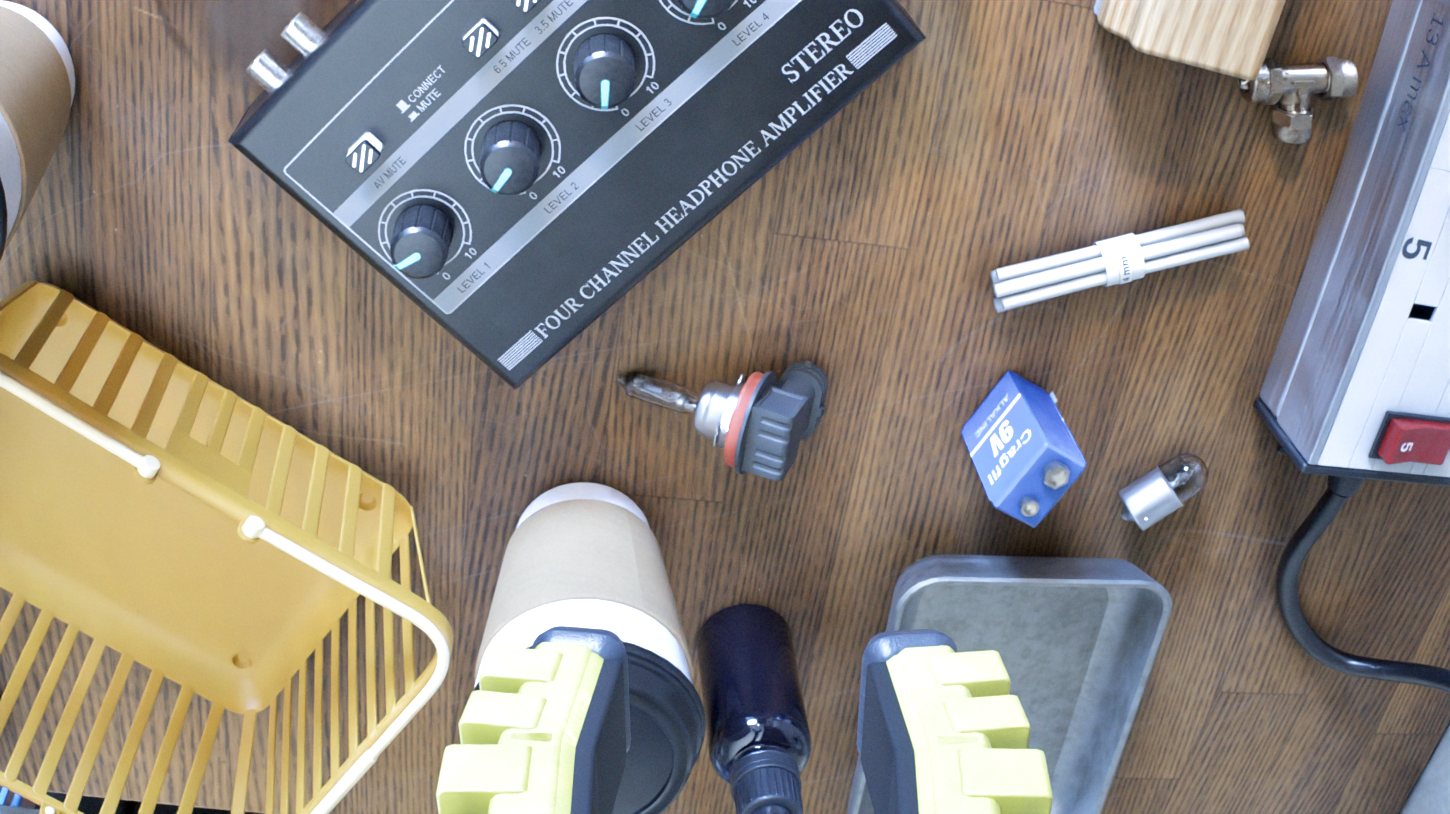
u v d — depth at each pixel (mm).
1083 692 519
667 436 463
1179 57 376
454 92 365
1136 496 477
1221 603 521
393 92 364
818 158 418
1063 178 428
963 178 425
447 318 398
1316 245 442
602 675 206
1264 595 521
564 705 198
